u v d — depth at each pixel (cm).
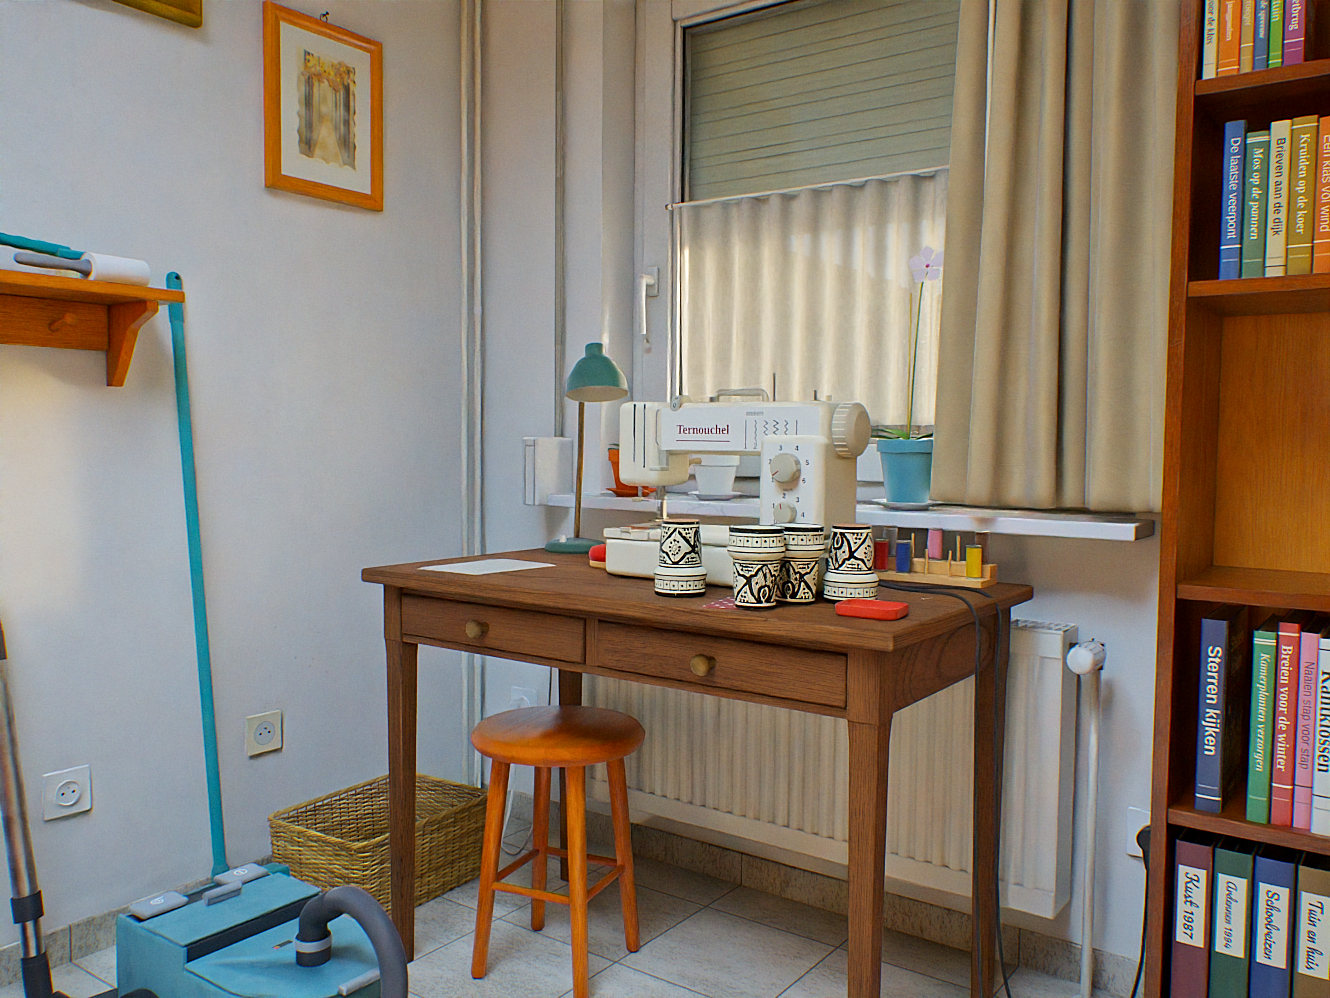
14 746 181.3
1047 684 186.1
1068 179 183.4
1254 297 153.1
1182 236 153.4
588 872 245.1
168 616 214.9
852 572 158.7
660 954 206.6
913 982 196.9
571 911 188.5
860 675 142.8
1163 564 156.7
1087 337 184.7
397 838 200.0
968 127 190.1
